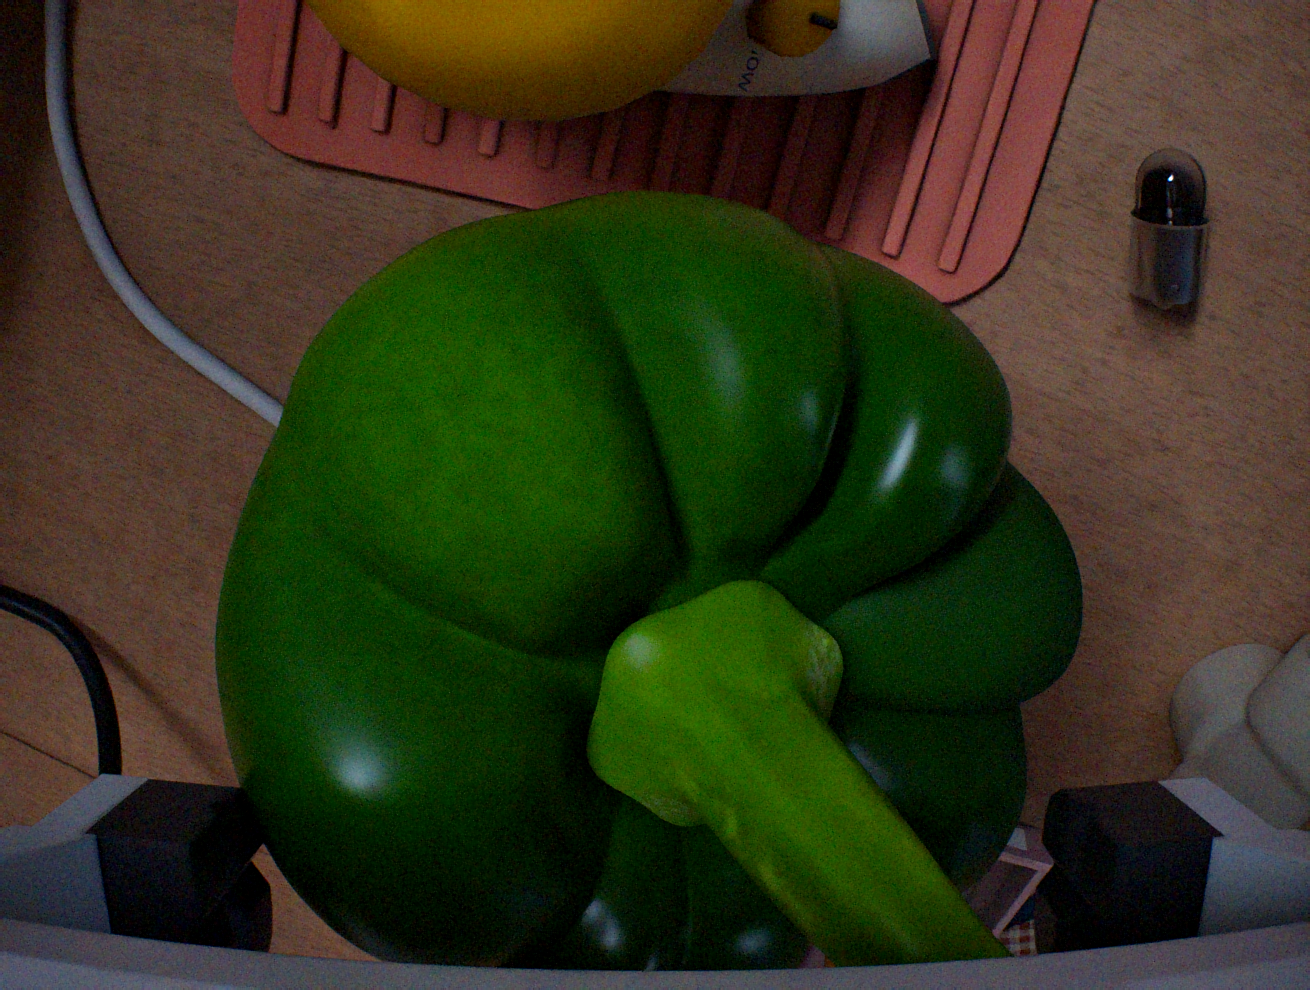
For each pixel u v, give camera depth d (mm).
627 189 236
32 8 234
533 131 232
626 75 151
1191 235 210
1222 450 245
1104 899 85
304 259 255
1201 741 256
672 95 223
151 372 274
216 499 289
